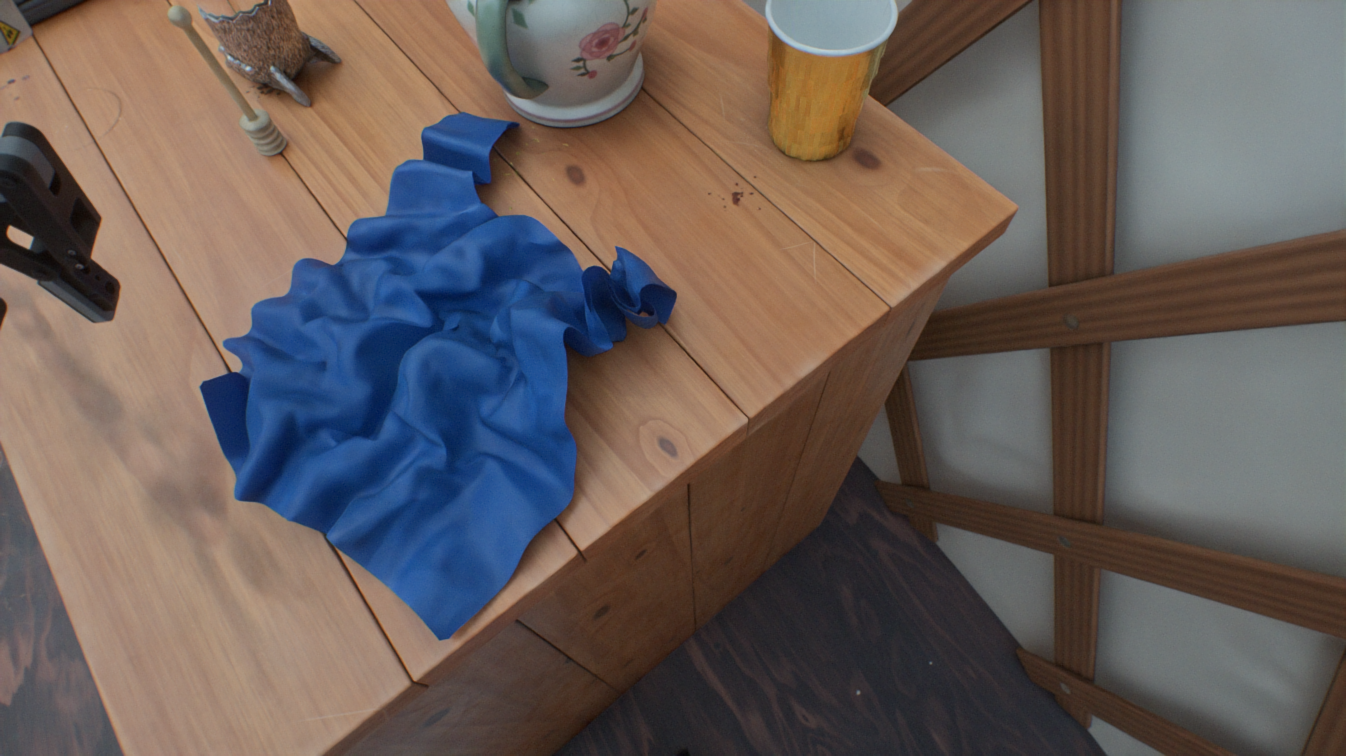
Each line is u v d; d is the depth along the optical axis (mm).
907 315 552
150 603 378
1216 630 713
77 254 308
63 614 1136
